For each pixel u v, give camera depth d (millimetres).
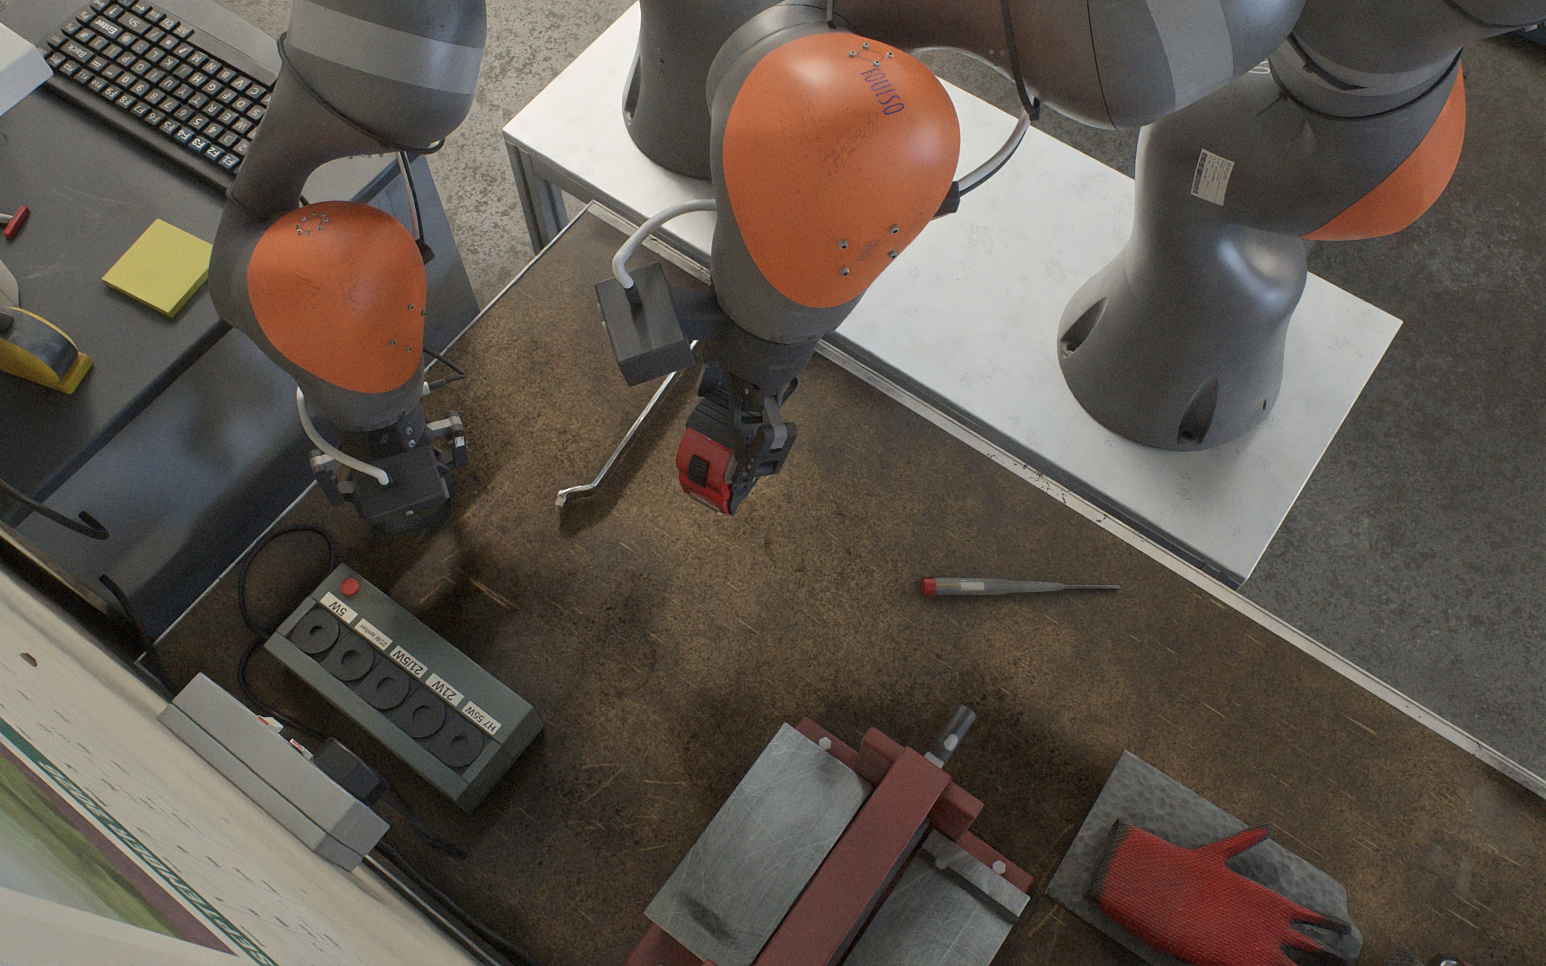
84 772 403
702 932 995
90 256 1168
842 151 667
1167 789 1133
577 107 1569
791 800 1040
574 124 1557
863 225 703
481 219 2448
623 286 811
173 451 1187
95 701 656
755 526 1255
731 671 1190
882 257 743
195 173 1197
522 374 1332
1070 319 1394
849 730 1165
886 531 1252
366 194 1207
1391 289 2371
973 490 1272
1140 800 1126
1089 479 1342
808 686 1183
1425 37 764
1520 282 2378
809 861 1018
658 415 1310
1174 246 1163
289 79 909
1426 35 761
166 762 642
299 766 837
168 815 457
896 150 673
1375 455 2219
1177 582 1228
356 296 929
